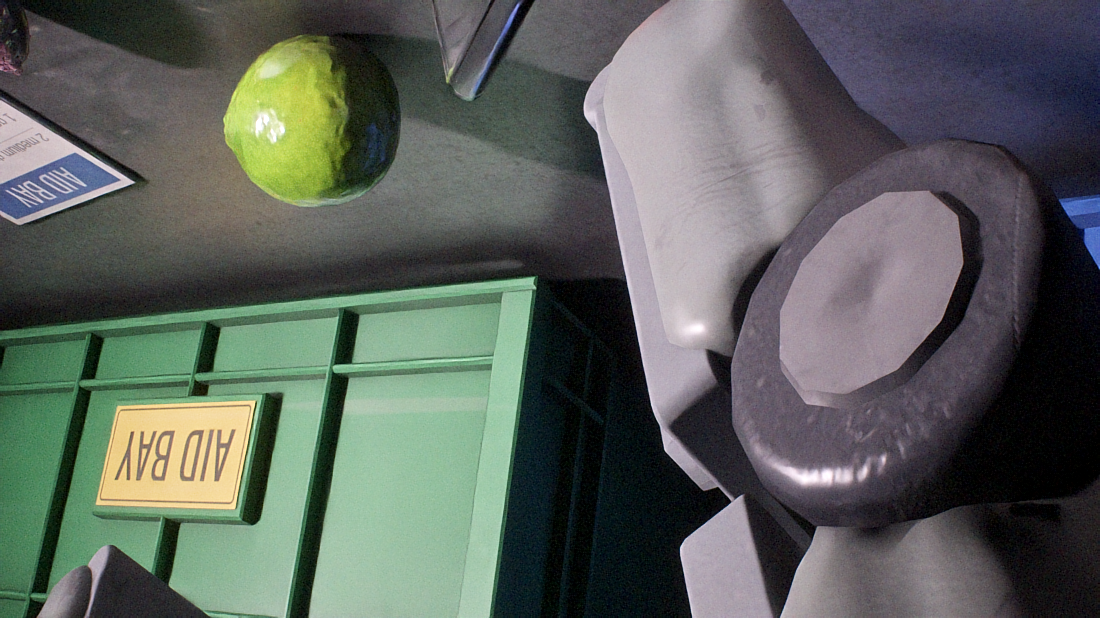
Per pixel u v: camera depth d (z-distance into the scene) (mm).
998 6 338
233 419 586
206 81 446
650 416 631
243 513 565
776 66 65
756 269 55
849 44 366
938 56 363
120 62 444
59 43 439
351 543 537
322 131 381
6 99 479
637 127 68
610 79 73
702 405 55
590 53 393
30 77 464
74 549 630
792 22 69
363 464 548
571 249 519
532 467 529
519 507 497
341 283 593
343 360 573
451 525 513
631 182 67
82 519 634
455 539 509
